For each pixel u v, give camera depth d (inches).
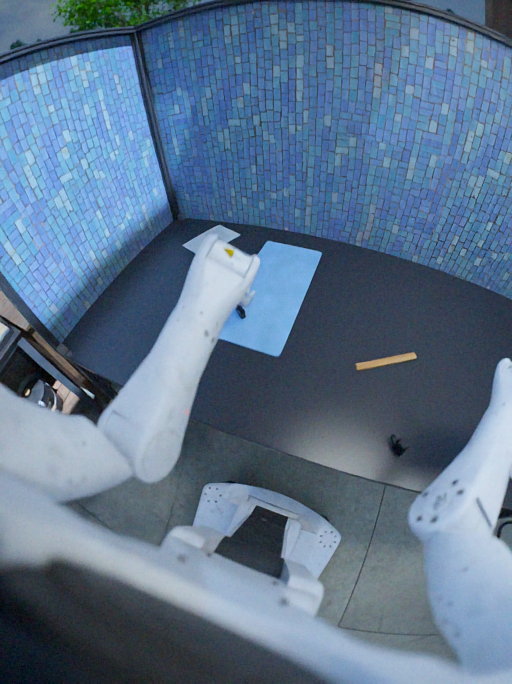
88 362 30.70
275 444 24.25
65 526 3.01
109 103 24.06
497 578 3.87
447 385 26.00
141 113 29.92
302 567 13.11
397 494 45.99
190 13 15.76
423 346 29.08
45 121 17.70
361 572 38.20
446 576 5.66
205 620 2.94
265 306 33.57
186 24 17.74
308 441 24.19
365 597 35.09
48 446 7.04
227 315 16.07
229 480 46.23
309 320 32.14
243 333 31.41
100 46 16.45
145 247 43.87
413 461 22.03
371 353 29.04
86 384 52.89
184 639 2.04
